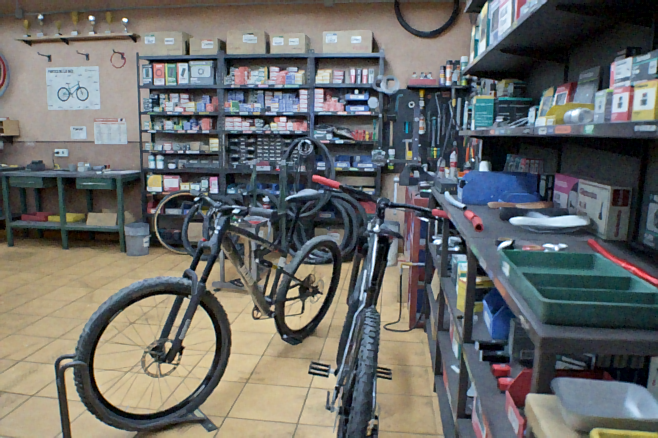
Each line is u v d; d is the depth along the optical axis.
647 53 1.222
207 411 2.361
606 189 1.612
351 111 5.140
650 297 0.923
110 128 5.837
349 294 2.756
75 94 5.822
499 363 1.497
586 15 1.462
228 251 2.308
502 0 2.132
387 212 5.590
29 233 6.214
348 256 5.173
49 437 2.109
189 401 2.270
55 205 6.107
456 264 2.277
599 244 1.434
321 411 2.381
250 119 5.469
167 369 2.777
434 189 3.058
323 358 2.955
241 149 5.540
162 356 2.110
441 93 5.278
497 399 1.309
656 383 1.110
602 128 1.025
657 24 1.430
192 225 5.593
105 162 5.922
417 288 3.377
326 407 1.710
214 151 5.400
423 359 2.955
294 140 5.427
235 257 2.353
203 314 3.642
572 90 1.891
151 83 5.382
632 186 1.591
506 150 3.216
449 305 2.071
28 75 5.862
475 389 1.383
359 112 5.131
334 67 5.387
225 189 5.454
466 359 1.561
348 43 5.037
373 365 1.451
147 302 3.873
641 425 0.655
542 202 2.094
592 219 1.721
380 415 2.352
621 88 1.023
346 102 5.153
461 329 1.792
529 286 0.942
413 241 3.322
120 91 5.747
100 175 5.311
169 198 5.392
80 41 5.706
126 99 5.755
